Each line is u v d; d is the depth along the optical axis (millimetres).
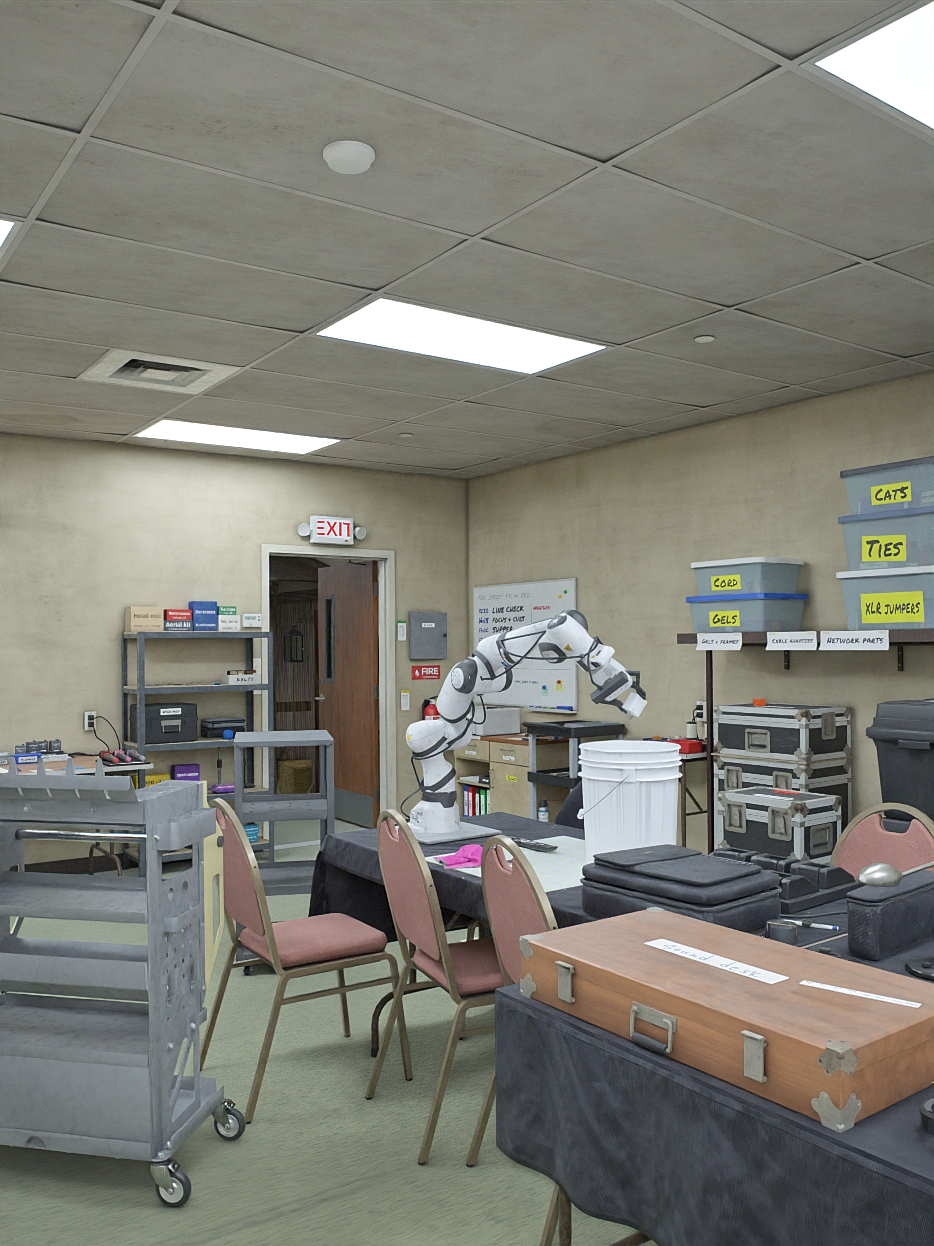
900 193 2888
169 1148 2551
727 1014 1514
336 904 3607
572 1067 1754
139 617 6368
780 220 3092
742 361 4676
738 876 2309
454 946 3146
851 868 3011
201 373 4849
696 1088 1529
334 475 7334
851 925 2104
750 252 3345
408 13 2041
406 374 4871
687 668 6126
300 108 2418
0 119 2434
